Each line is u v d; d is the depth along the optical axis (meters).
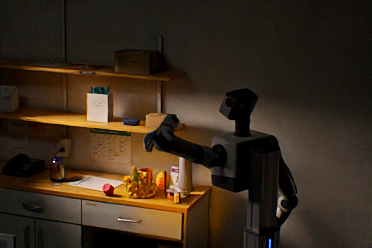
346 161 4.393
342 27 4.246
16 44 4.985
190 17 4.538
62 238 4.635
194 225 4.493
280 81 4.430
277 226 3.985
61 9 4.821
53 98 4.973
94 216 4.525
